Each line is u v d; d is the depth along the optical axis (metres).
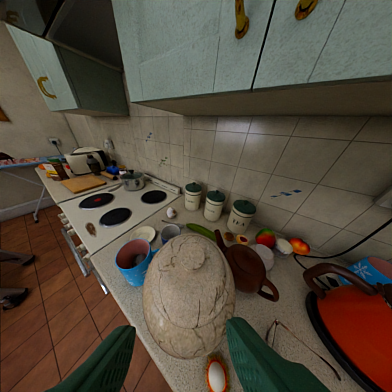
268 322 0.290
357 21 0.115
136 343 0.743
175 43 0.220
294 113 0.331
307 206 0.442
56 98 0.713
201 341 0.140
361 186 0.343
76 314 0.835
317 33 0.130
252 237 0.528
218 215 0.589
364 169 0.327
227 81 0.195
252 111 0.349
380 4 0.106
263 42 0.157
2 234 1.355
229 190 0.609
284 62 0.152
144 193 0.813
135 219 0.586
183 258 0.170
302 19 0.131
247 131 0.448
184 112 0.473
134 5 0.231
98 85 0.627
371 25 0.112
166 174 0.861
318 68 0.139
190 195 0.609
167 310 0.145
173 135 0.665
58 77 0.573
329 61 0.133
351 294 0.251
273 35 0.147
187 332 0.141
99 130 1.196
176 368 0.224
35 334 0.742
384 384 0.199
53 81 0.632
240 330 0.050
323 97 0.191
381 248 0.376
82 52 0.523
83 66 0.559
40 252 1.205
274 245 0.460
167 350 0.143
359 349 0.218
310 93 0.178
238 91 0.196
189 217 0.619
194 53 0.204
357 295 0.243
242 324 0.053
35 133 1.516
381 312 0.206
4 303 0.789
